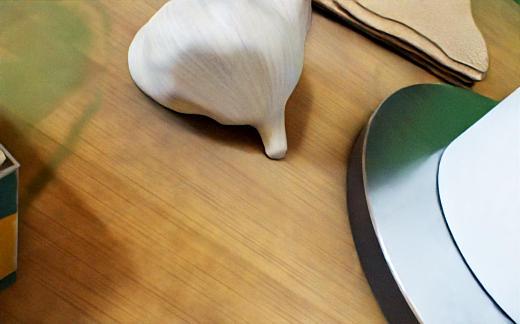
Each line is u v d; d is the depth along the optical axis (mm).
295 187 169
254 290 138
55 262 118
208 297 131
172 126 161
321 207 169
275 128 162
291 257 151
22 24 157
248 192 159
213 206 149
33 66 149
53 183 130
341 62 232
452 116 211
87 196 132
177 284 129
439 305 142
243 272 140
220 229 145
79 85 153
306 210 165
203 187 152
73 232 125
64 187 131
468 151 167
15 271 105
